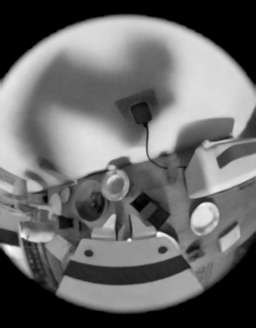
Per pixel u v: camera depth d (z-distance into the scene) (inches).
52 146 8.47
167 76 3.84
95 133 8.22
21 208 8.03
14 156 7.50
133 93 5.19
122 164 14.39
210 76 2.65
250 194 3.91
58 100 4.42
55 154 9.84
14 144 5.78
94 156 11.59
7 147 5.40
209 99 4.70
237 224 3.65
